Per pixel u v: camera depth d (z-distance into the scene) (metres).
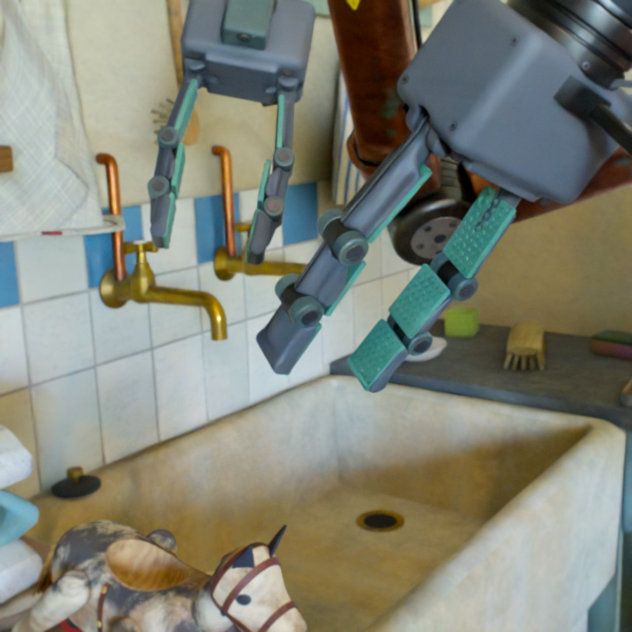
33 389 1.099
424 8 1.755
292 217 1.491
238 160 1.381
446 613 0.865
